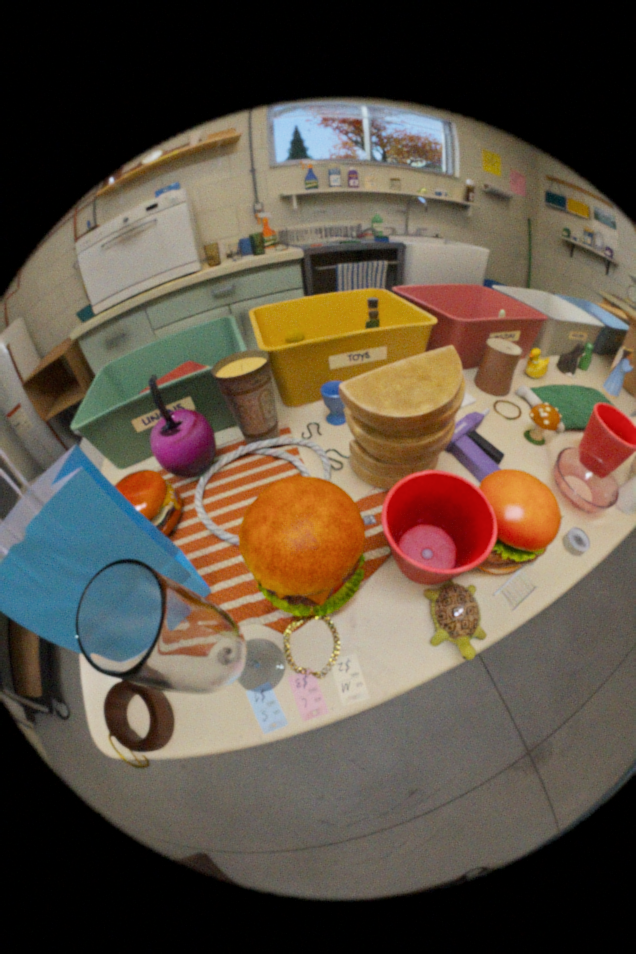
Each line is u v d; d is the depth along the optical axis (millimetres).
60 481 146
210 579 325
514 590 301
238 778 653
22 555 122
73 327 1154
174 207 676
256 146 779
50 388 1108
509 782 583
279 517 220
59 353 913
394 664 265
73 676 789
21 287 588
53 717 621
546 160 704
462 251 1256
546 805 464
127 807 450
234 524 371
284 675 262
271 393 399
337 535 220
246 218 1189
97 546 178
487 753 669
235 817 552
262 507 231
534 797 511
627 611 868
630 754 432
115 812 384
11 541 135
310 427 486
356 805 603
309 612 272
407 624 289
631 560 1006
